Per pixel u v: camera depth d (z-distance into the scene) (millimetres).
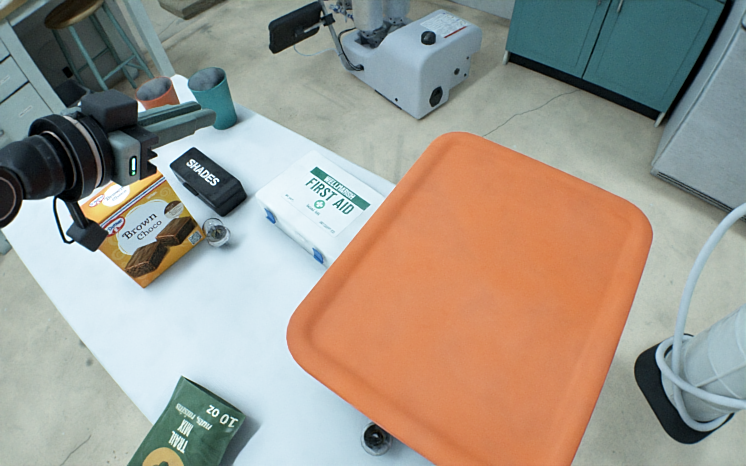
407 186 508
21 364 1397
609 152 1815
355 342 406
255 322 662
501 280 435
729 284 1423
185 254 742
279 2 2752
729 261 1475
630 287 417
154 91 877
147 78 2350
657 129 1888
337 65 2277
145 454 525
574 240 457
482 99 2051
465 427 358
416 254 458
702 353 1032
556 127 1917
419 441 350
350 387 379
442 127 1952
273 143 889
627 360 1304
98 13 1977
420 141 1908
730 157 1371
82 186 283
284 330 652
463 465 337
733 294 1399
